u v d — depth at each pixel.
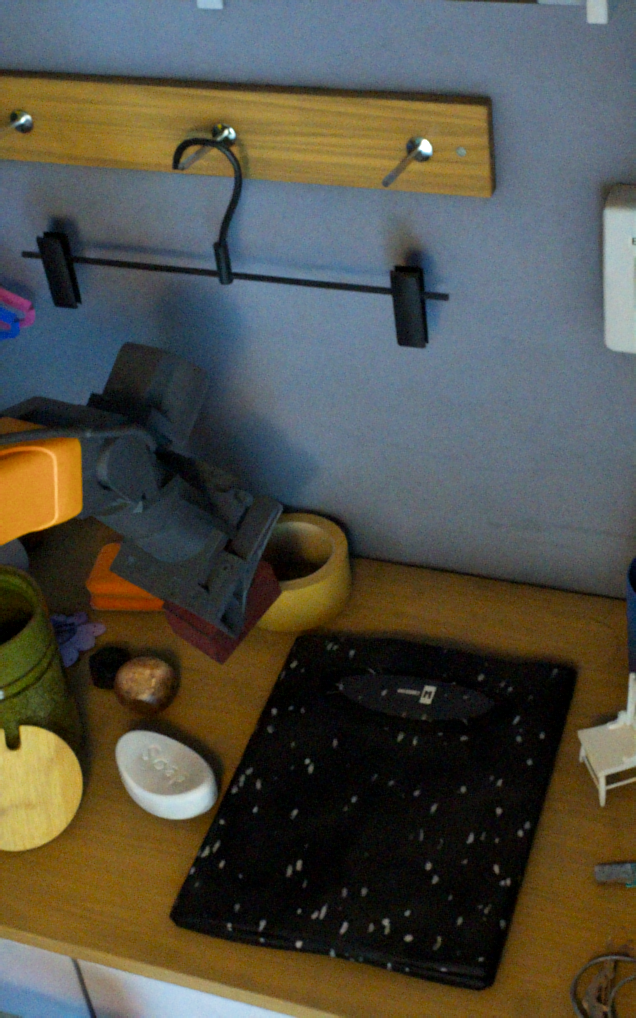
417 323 1.188
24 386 1.456
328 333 1.295
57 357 1.419
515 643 1.326
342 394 1.329
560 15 1.062
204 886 1.149
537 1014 1.060
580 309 1.197
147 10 1.171
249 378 1.354
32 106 1.243
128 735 1.250
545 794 1.201
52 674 1.218
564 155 1.124
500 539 1.366
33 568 1.469
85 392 1.433
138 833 1.216
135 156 1.237
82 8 1.189
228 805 1.204
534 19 1.070
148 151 1.230
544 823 1.181
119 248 1.317
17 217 1.336
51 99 1.232
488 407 1.284
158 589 1.193
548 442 1.284
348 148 1.166
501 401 1.275
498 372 1.259
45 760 1.210
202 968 1.117
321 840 1.168
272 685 1.321
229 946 1.129
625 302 1.138
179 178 1.253
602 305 1.188
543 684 1.262
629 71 1.069
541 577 1.376
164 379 1.111
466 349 1.256
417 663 1.293
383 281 1.244
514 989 1.077
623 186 1.116
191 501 1.158
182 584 1.187
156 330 1.358
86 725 1.309
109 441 1.037
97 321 1.376
